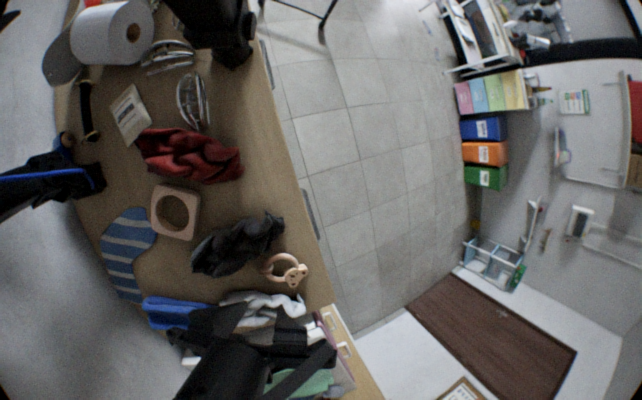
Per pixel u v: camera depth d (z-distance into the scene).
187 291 0.283
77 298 0.113
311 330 0.380
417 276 1.825
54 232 0.106
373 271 1.561
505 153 1.229
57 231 0.114
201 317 0.124
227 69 0.231
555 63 0.473
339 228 1.347
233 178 0.262
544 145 0.889
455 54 1.383
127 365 0.135
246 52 0.214
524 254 1.276
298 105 1.076
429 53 1.276
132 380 0.119
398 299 1.823
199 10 0.076
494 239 1.743
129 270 0.230
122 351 0.147
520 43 0.583
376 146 1.298
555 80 0.547
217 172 0.253
